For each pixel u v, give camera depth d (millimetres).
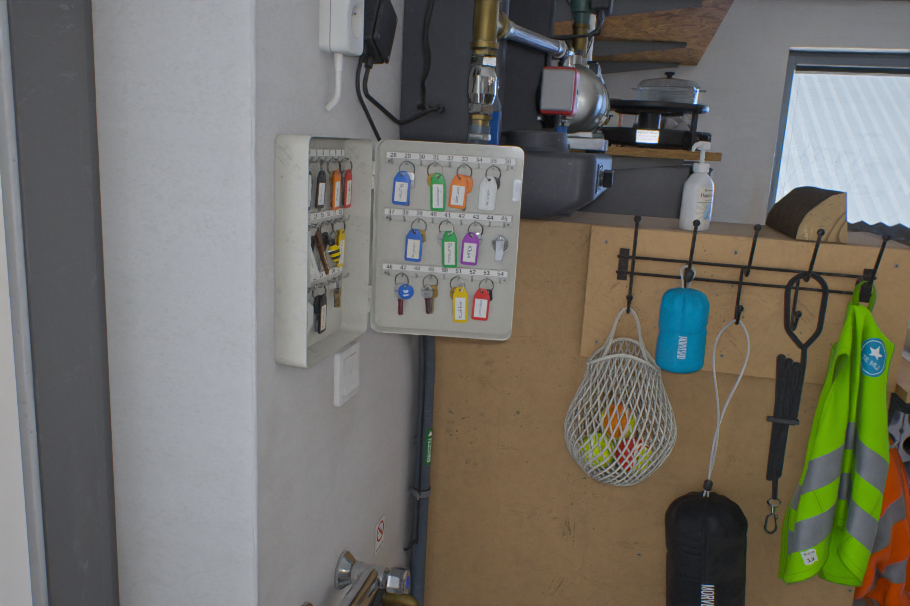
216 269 862
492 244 1098
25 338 783
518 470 1557
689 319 1266
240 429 896
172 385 907
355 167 1065
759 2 3230
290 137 861
